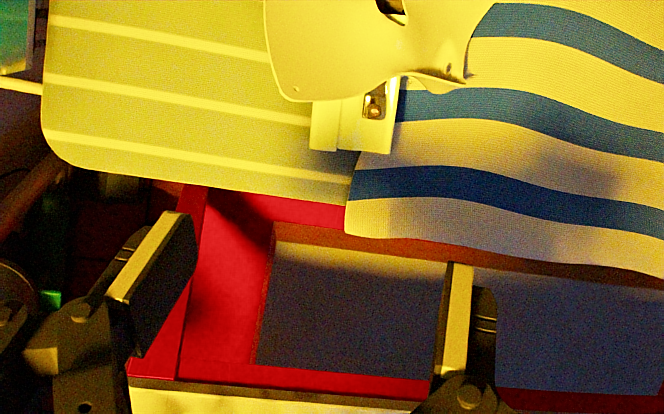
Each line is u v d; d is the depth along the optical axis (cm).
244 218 110.1
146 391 45.2
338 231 111.7
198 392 46.1
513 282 109.7
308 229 109.6
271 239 109.8
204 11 36.3
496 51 39.1
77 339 13.8
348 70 33.5
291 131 39.1
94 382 12.4
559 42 39.4
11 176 93.3
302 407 47.4
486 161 41.4
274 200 109.8
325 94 31.5
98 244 130.8
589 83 40.7
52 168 94.3
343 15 34.4
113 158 38.2
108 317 14.4
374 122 37.0
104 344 13.7
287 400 47.3
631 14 39.6
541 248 44.2
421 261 106.1
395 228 42.3
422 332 110.5
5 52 32.0
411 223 42.1
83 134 37.5
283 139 39.2
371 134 37.3
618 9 39.3
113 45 36.2
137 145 38.2
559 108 40.9
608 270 120.2
